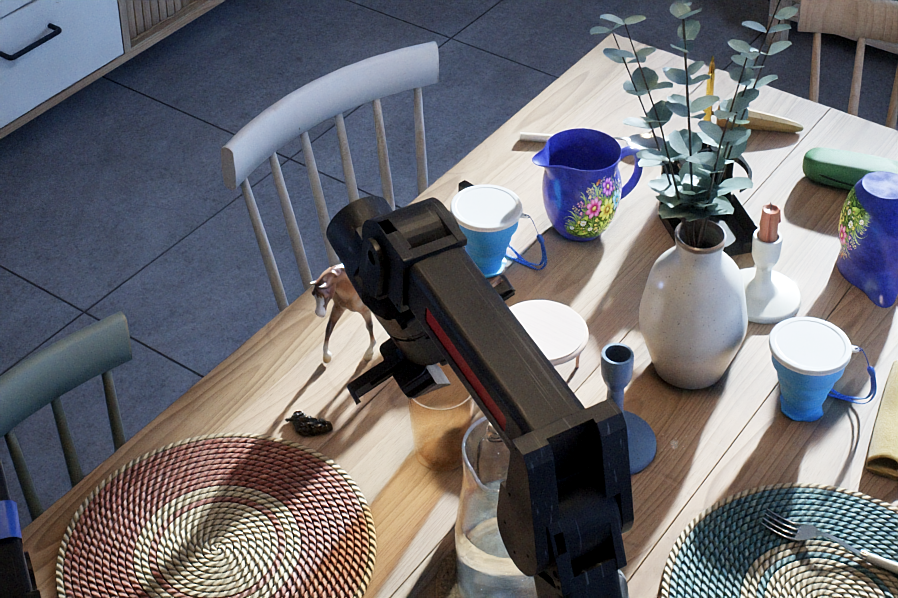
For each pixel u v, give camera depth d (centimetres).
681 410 181.5
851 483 172.1
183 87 375.8
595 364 187.9
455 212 197.5
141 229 330.8
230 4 408.1
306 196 339.8
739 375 186.2
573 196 201.6
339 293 182.3
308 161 232.8
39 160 351.6
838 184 214.3
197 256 323.3
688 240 178.8
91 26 341.3
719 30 395.3
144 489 171.5
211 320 307.0
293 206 336.9
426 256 129.6
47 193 341.5
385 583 161.5
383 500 170.7
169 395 290.0
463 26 398.0
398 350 146.1
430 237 131.9
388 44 391.1
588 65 242.9
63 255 323.9
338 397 183.7
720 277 177.4
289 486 171.7
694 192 172.4
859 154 216.3
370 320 186.7
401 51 236.9
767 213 190.2
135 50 355.0
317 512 168.7
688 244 179.2
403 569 162.9
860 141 225.5
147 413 286.3
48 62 333.8
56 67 336.2
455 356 125.4
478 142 355.9
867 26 250.1
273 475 173.1
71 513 169.5
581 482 120.2
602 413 117.9
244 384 185.7
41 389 183.1
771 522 166.2
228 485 172.1
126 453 176.7
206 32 396.6
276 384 185.6
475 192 201.0
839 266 201.3
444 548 165.2
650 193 215.7
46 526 168.1
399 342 141.0
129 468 174.1
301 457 175.2
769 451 176.1
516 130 228.5
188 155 352.7
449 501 170.5
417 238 131.5
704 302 176.5
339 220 141.5
